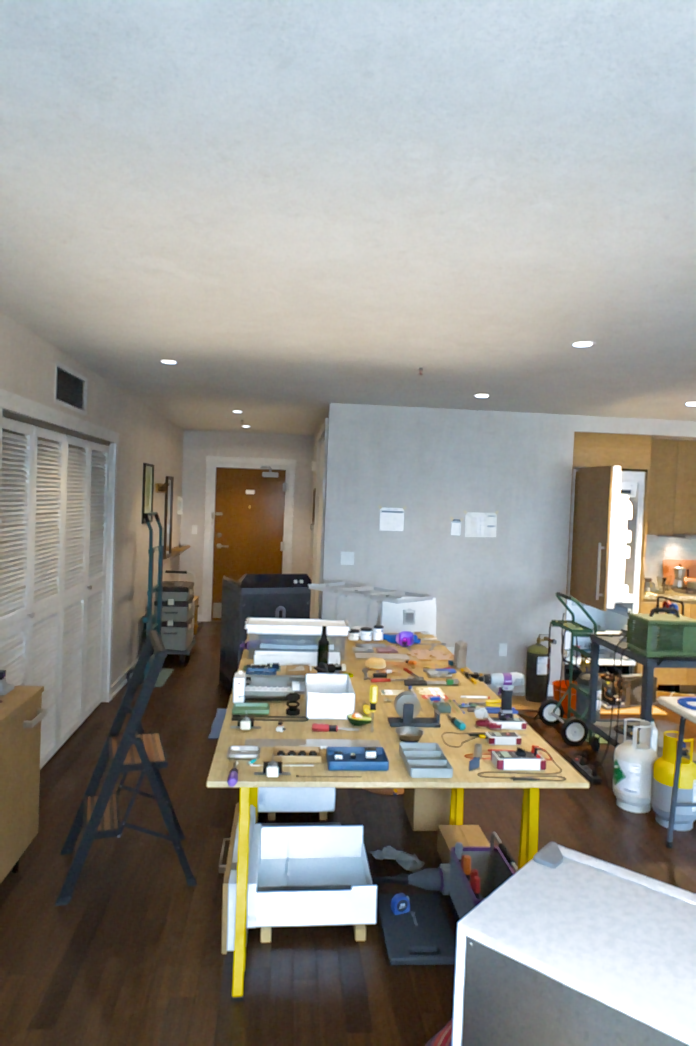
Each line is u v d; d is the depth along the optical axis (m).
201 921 2.763
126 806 3.741
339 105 1.453
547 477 6.194
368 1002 2.354
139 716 2.908
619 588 5.657
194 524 9.166
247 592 5.634
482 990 1.357
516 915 1.423
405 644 4.224
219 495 9.169
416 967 2.540
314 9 1.170
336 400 5.856
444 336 3.445
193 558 9.181
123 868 3.128
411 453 6.082
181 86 1.407
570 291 2.647
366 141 1.595
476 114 1.467
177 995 2.352
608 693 5.957
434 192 1.845
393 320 3.176
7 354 3.379
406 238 2.176
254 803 3.340
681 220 1.962
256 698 3.012
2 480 3.485
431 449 6.095
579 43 1.230
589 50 1.248
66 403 4.513
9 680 3.642
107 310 3.195
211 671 6.640
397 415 6.059
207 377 4.942
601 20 1.170
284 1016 2.276
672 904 1.485
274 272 2.558
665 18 1.159
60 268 2.608
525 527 6.192
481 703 3.087
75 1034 2.167
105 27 1.236
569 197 1.843
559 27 1.191
